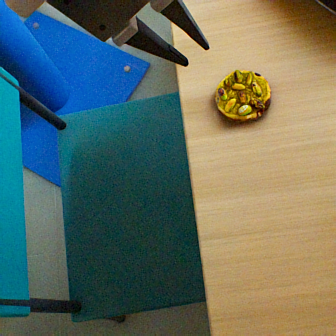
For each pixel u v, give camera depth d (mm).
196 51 647
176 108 939
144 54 1512
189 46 651
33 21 1596
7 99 759
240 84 605
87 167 929
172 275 844
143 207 889
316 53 620
